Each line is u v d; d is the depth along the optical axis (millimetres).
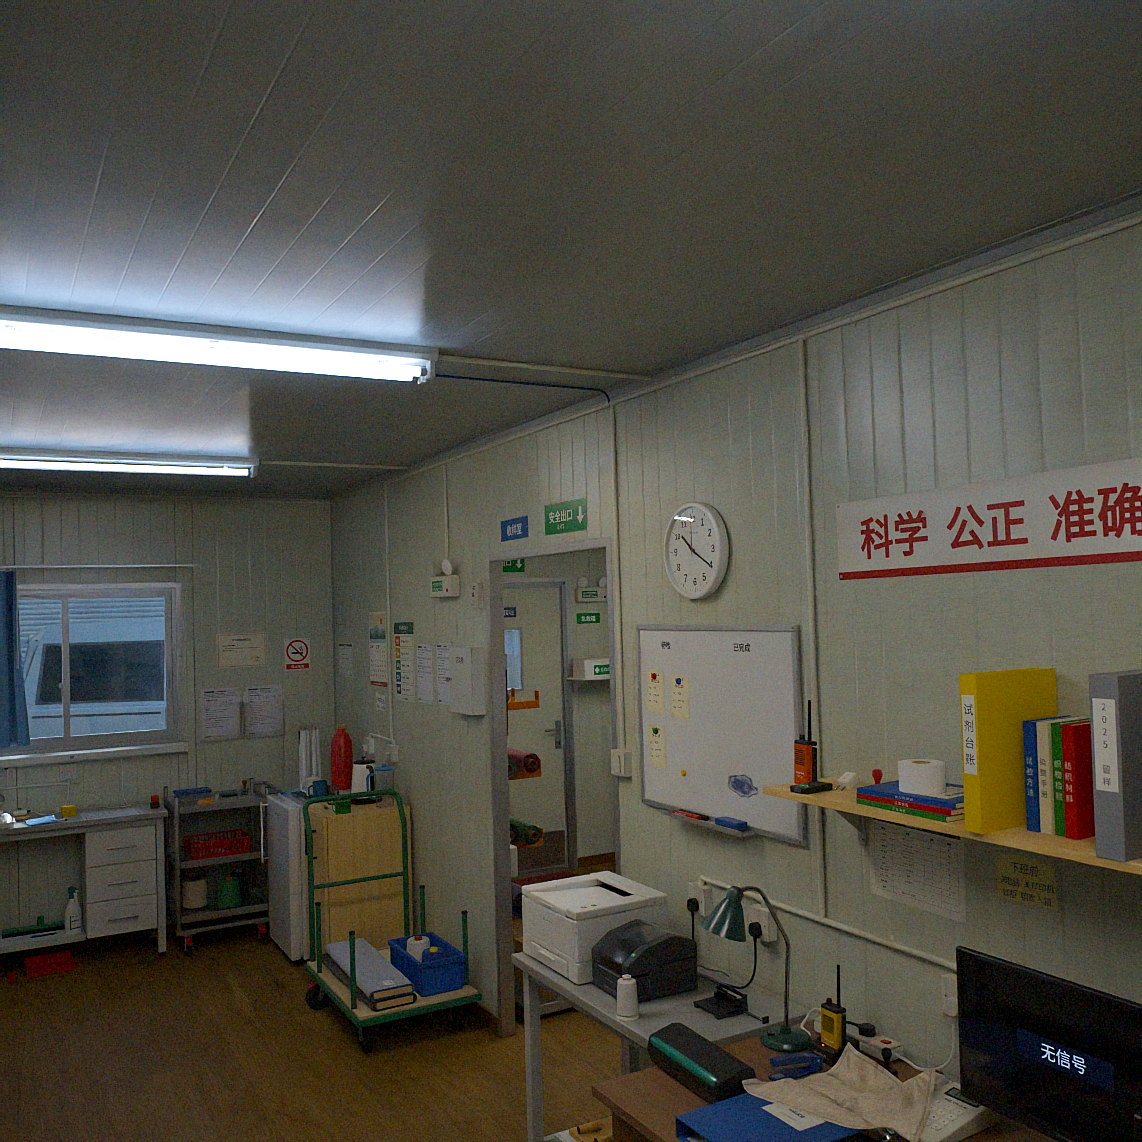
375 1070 4217
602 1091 2380
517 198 1934
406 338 2909
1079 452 2108
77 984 5296
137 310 2558
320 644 6605
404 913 5218
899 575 2528
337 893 5216
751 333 2962
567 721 7453
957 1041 2383
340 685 6545
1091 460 2085
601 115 1615
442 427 4340
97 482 5727
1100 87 1559
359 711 6215
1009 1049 1999
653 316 2758
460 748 4892
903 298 2491
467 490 4797
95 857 5575
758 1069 2468
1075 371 2114
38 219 1954
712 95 1559
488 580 4597
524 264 2309
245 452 4841
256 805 6362
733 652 3079
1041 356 2183
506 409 3990
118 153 1688
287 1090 4055
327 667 6621
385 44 1390
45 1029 4713
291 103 1543
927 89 1556
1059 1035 1904
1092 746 1823
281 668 6477
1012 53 1455
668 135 1690
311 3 1289
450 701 4821
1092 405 2082
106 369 3150
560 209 1994
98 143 1650
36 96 1493
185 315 2615
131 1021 4790
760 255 2293
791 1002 2881
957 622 2380
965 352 2355
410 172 1805
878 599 2592
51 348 2601
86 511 5970
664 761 3394
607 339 2984
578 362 3255
